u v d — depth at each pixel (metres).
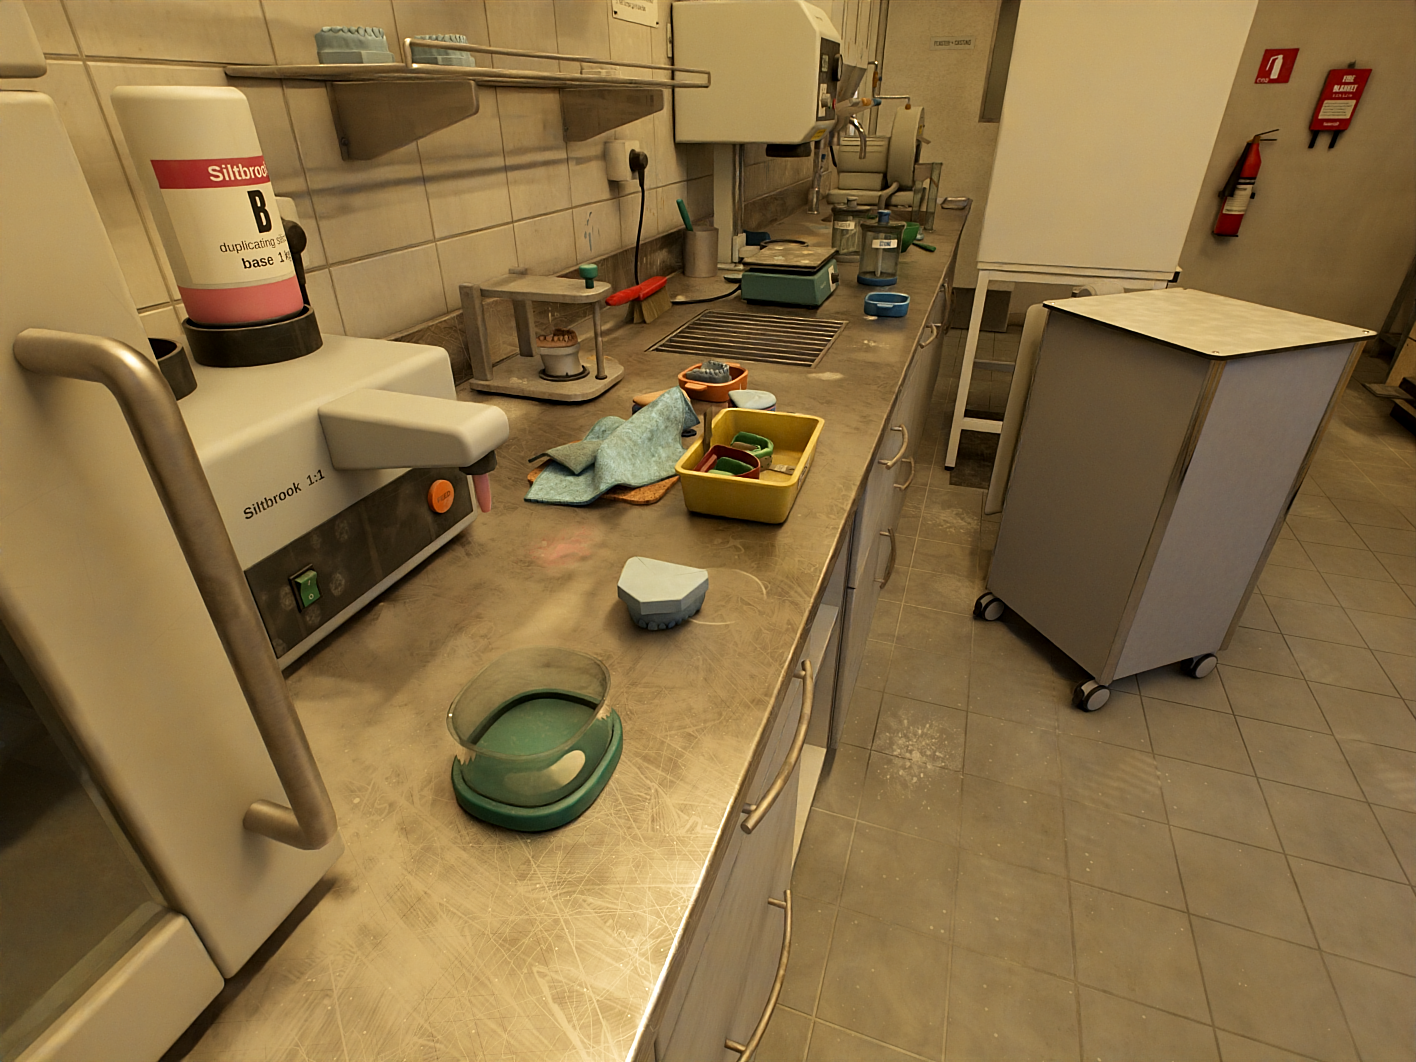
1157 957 1.266
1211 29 2.057
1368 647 1.981
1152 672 1.896
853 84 2.237
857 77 2.245
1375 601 2.163
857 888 1.376
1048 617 1.857
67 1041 0.275
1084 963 1.257
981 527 2.544
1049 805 1.538
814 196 2.793
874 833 1.480
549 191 1.292
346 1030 0.340
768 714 0.515
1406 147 3.831
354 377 0.573
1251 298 4.355
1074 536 1.729
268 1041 0.336
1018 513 1.894
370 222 0.931
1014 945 1.283
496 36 1.096
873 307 1.465
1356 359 1.465
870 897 1.361
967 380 2.744
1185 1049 1.143
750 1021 0.914
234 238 0.560
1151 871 1.406
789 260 1.524
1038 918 1.326
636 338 1.338
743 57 1.604
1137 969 1.248
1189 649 1.788
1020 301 4.772
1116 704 1.795
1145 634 1.691
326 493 0.547
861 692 1.833
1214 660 1.852
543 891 0.399
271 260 0.586
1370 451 3.086
